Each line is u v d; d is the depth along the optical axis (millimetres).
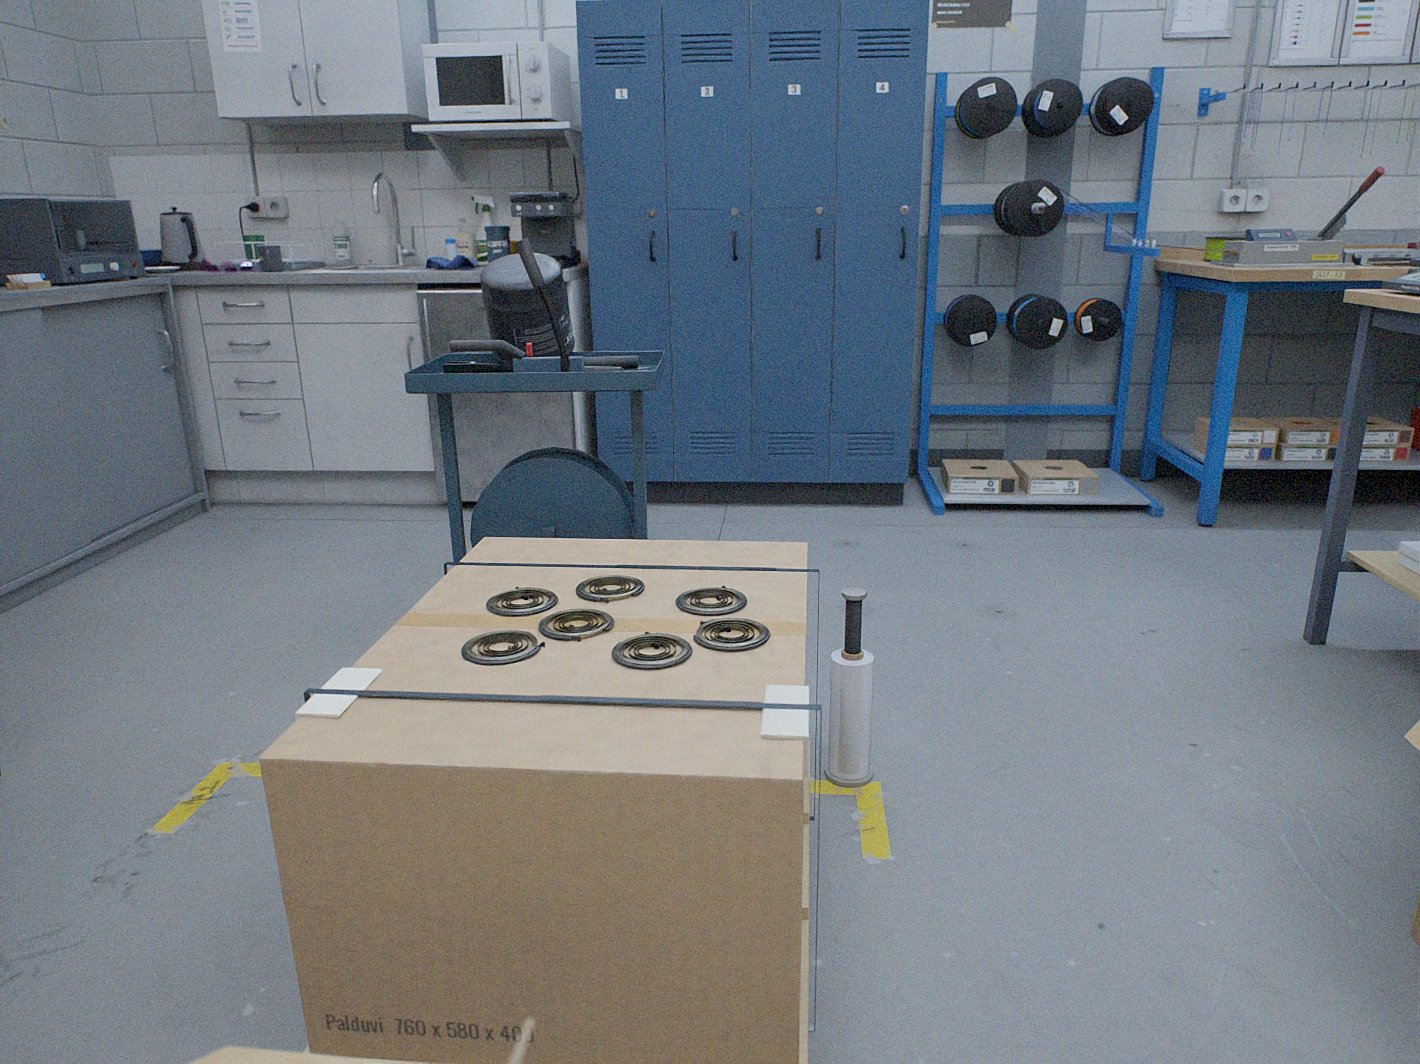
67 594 3046
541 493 2132
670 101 3429
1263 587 2968
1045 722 2201
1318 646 2563
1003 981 1461
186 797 1958
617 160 3501
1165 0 3677
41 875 1730
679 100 3426
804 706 1133
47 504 3064
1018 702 2292
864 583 3045
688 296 3625
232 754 2115
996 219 3861
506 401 3704
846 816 1867
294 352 3750
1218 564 3165
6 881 1715
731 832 1024
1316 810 1865
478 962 1106
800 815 1010
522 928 1086
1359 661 2475
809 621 2766
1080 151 3853
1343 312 3957
